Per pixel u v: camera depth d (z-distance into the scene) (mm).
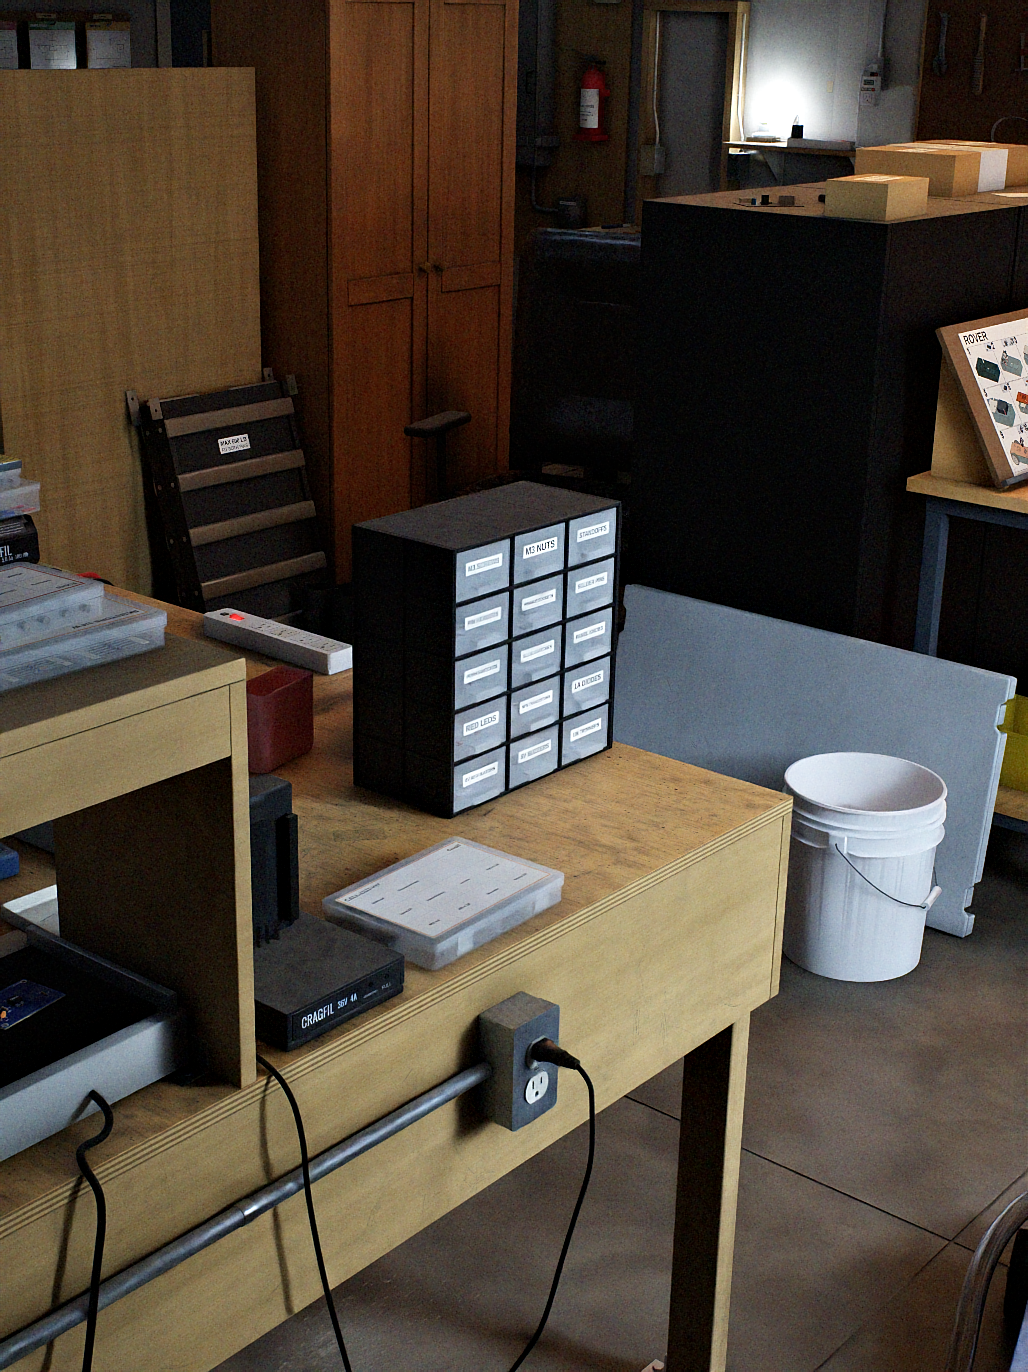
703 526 4111
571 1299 2726
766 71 7297
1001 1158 3086
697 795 2250
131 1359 1594
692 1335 2497
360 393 5559
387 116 5387
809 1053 3384
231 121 5274
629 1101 3223
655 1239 2863
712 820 2181
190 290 5299
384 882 1939
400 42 5360
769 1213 2931
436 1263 2797
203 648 1526
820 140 6950
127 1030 1595
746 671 4060
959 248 3905
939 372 3962
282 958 1756
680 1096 3241
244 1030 1607
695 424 4060
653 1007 2118
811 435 3884
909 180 3765
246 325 5487
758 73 7321
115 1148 1534
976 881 3790
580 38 7782
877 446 3831
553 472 6356
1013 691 3716
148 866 1629
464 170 5681
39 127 4806
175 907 1618
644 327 4083
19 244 4839
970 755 3754
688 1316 2494
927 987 3624
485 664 2155
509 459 6203
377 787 2236
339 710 2493
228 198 5328
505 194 5834
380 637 2172
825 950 3636
